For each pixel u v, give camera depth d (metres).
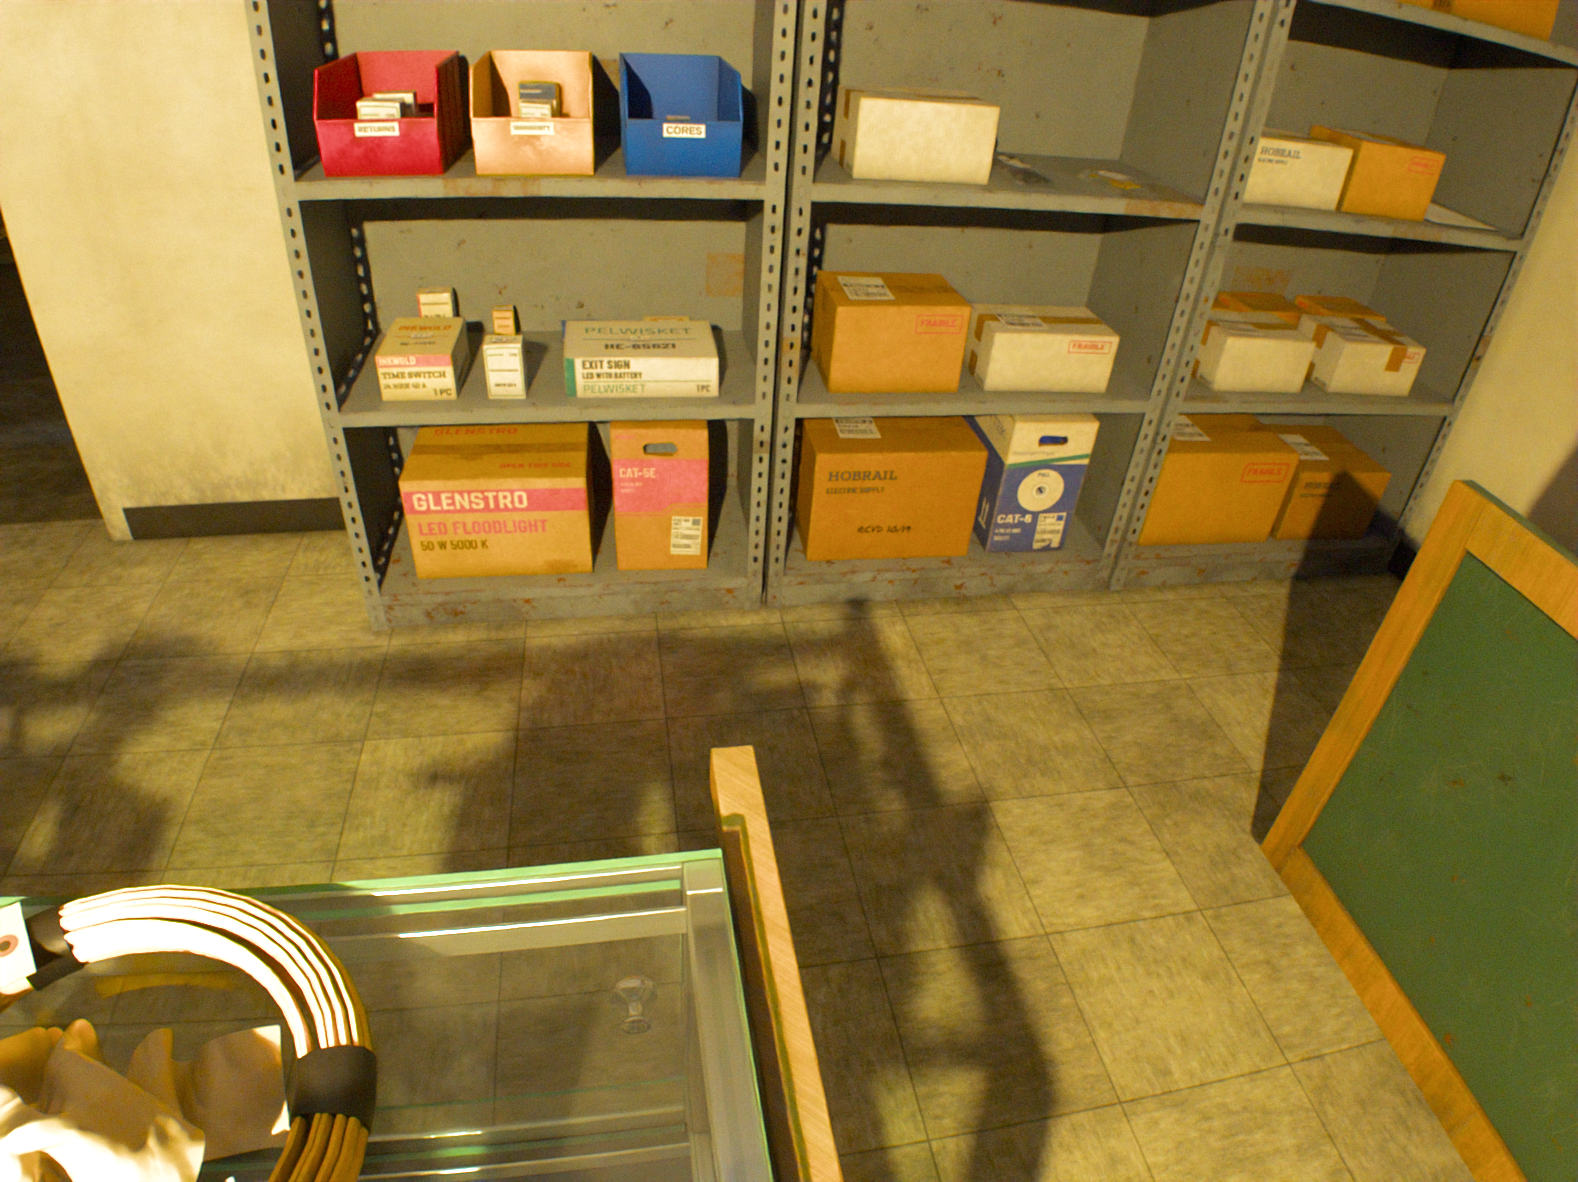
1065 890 1.655
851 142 1.769
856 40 1.977
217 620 2.104
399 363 1.821
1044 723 2.015
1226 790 1.882
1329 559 2.552
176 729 1.812
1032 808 1.811
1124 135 2.200
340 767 1.771
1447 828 1.239
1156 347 2.144
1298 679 2.199
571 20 1.855
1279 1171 1.249
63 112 1.746
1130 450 2.283
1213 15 1.817
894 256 2.284
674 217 2.135
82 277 1.949
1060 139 2.181
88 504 2.474
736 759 0.626
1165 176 2.051
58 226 1.874
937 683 2.101
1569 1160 1.005
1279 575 2.551
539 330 2.233
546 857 1.638
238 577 2.246
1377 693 1.355
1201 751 1.973
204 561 2.291
